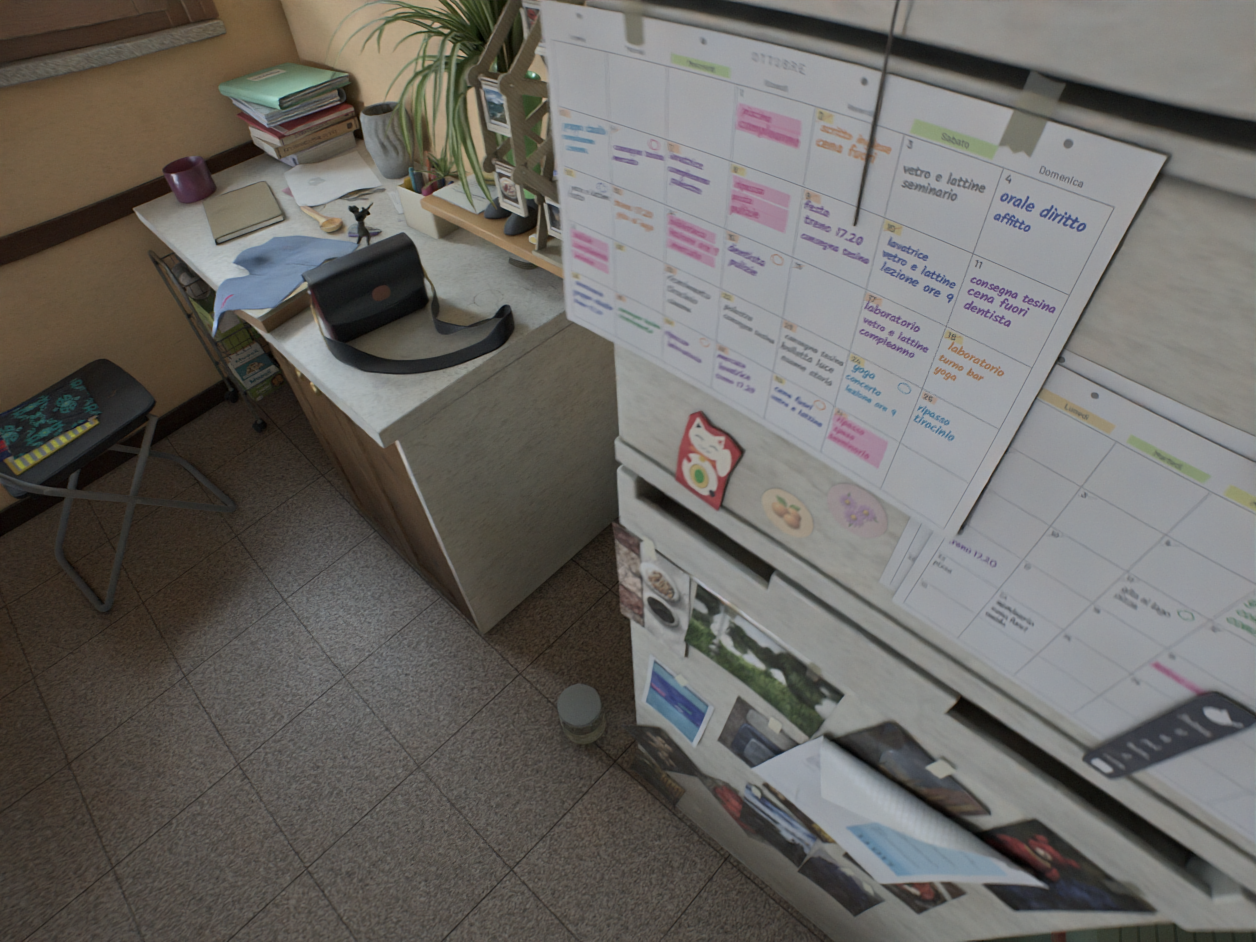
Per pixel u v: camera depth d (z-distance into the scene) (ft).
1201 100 0.563
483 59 2.642
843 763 1.872
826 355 1.088
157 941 3.763
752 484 1.487
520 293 4.066
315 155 5.554
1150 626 0.933
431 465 3.722
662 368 1.464
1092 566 0.953
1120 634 0.983
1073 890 1.514
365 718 4.771
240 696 4.869
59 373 5.693
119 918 3.845
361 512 6.075
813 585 1.549
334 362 3.685
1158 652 0.948
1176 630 0.904
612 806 4.350
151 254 5.504
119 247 5.574
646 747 3.669
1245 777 0.961
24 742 4.599
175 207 5.198
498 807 4.350
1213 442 0.728
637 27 0.942
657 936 3.802
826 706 1.866
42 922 3.842
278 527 5.972
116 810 4.277
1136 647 0.974
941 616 1.276
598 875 4.052
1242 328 0.644
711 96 0.935
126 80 4.989
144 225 5.645
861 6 0.723
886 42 0.782
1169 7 0.542
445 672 5.024
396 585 5.549
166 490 6.301
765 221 1.010
